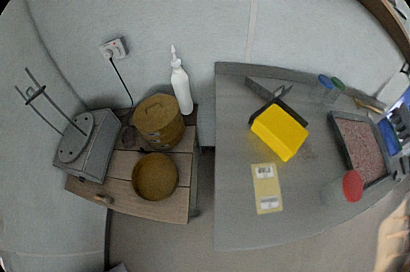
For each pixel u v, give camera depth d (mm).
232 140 399
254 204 303
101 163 516
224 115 448
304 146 375
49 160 428
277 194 310
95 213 768
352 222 723
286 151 327
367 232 565
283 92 453
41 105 353
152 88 665
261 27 371
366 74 358
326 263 582
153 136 508
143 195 507
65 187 502
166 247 852
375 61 257
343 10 169
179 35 423
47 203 352
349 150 337
